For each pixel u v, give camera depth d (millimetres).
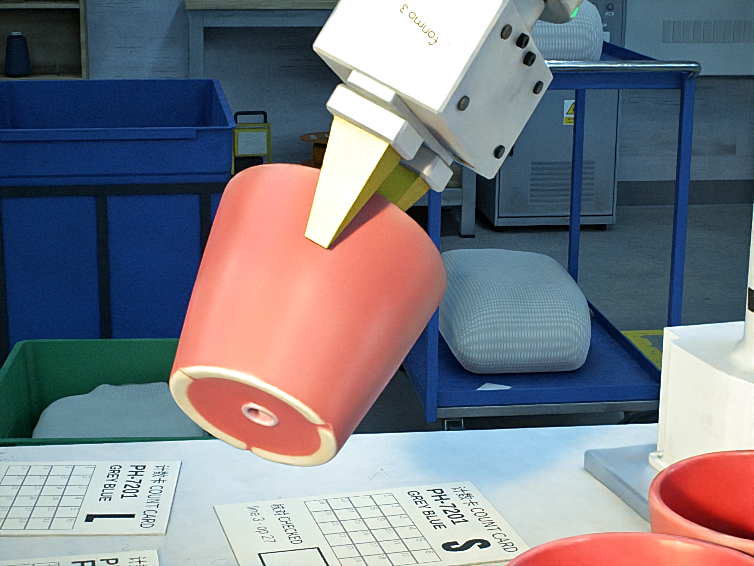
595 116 5570
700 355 812
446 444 926
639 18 5744
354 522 807
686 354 819
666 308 4648
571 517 819
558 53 3267
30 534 788
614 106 5570
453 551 773
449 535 792
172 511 822
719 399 789
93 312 3425
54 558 759
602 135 5591
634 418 3147
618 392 3304
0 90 4061
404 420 3642
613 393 3303
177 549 775
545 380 3429
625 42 5760
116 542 782
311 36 5841
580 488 860
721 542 561
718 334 852
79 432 2902
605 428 956
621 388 3303
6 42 5684
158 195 3369
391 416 3669
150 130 3314
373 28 597
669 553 560
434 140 648
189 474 874
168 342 3226
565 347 3412
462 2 589
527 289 3464
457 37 587
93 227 3368
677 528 577
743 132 6164
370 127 600
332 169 615
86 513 815
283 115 5902
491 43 592
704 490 642
